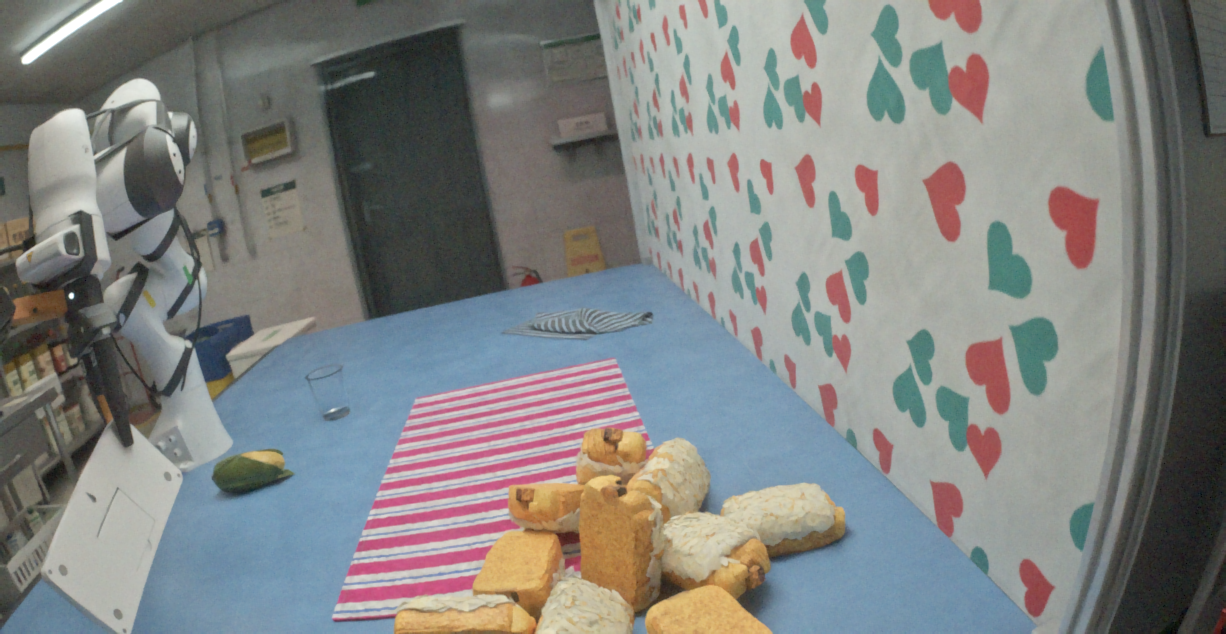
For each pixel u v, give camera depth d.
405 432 1.050
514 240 4.350
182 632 0.531
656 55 1.376
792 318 0.903
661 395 1.038
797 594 0.524
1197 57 0.457
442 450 0.958
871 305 0.648
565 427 0.972
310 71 3.898
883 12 0.479
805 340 0.867
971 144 0.415
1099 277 0.304
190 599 0.598
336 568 0.670
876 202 0.590
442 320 1.836
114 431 0.442
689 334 1.314
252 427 1.195
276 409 1.289
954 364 0.501
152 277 0.966
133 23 2.829
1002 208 0.395
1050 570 0.371
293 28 3.801
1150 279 0.234
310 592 0.622
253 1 3.504
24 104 2.877
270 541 0.739
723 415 0.923
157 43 3.409
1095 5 0.221
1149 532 0.621
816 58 0.636
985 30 0.356
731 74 0.923
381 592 0.613
